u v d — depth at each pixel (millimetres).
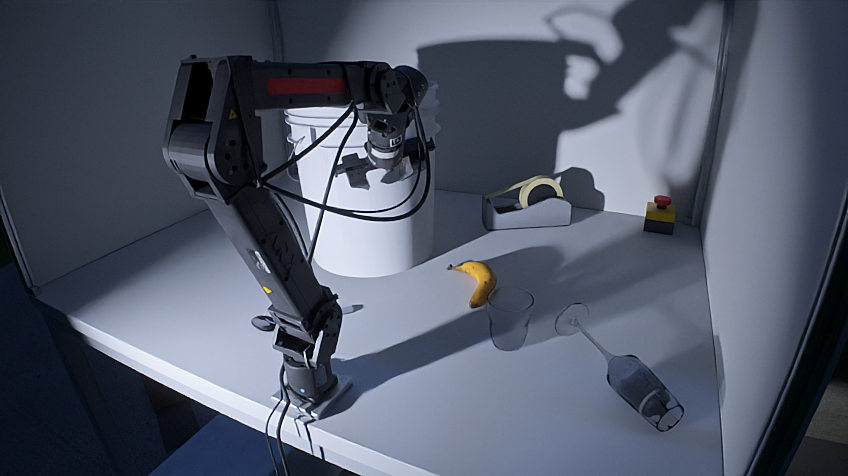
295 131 886
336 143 835
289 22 1440
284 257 526
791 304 391
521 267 970
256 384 671
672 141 1097
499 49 1197
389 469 558
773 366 410
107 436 1093
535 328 776
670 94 1059
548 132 1226
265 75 454
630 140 1142
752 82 682
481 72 1242
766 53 599
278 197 606
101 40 986
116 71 1035
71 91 949
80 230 1023
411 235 950
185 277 976
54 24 883
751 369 480
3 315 2496
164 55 1142
